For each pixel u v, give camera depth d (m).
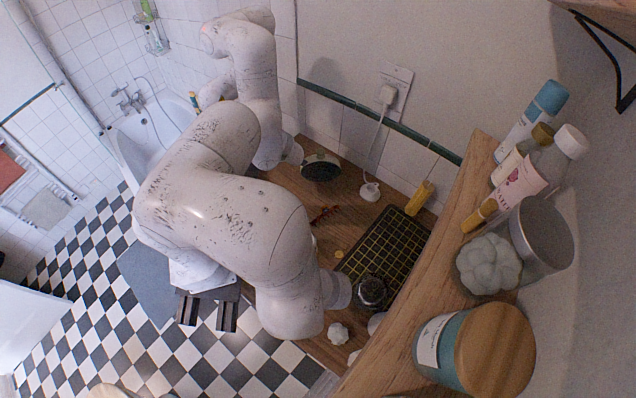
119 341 0.996
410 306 0.217
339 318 0.499
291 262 0.153
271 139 0.419
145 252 1.371
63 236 1.349
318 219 0.643
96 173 1.465
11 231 0.902
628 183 0.116
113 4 0.942
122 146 1.356
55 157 1.094
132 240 1.419
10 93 0.658
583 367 0.083
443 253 0.252
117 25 1.051
